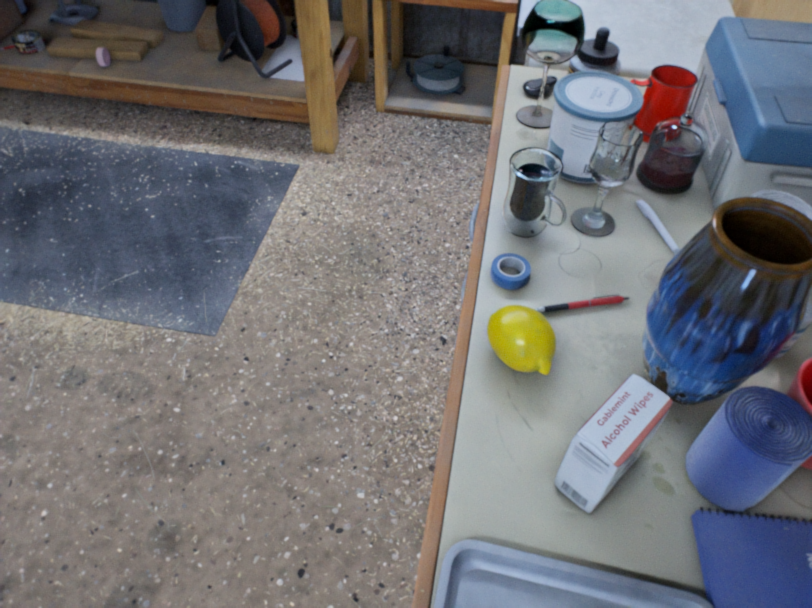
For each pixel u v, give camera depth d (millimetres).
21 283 1998
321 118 2366
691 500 665
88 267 2050
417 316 1936
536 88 1187
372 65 2961
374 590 1400
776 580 601
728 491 633
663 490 672
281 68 2435
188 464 1596
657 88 1039
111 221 2201
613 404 612
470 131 2611
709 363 628
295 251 2118
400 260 2098
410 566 1436
